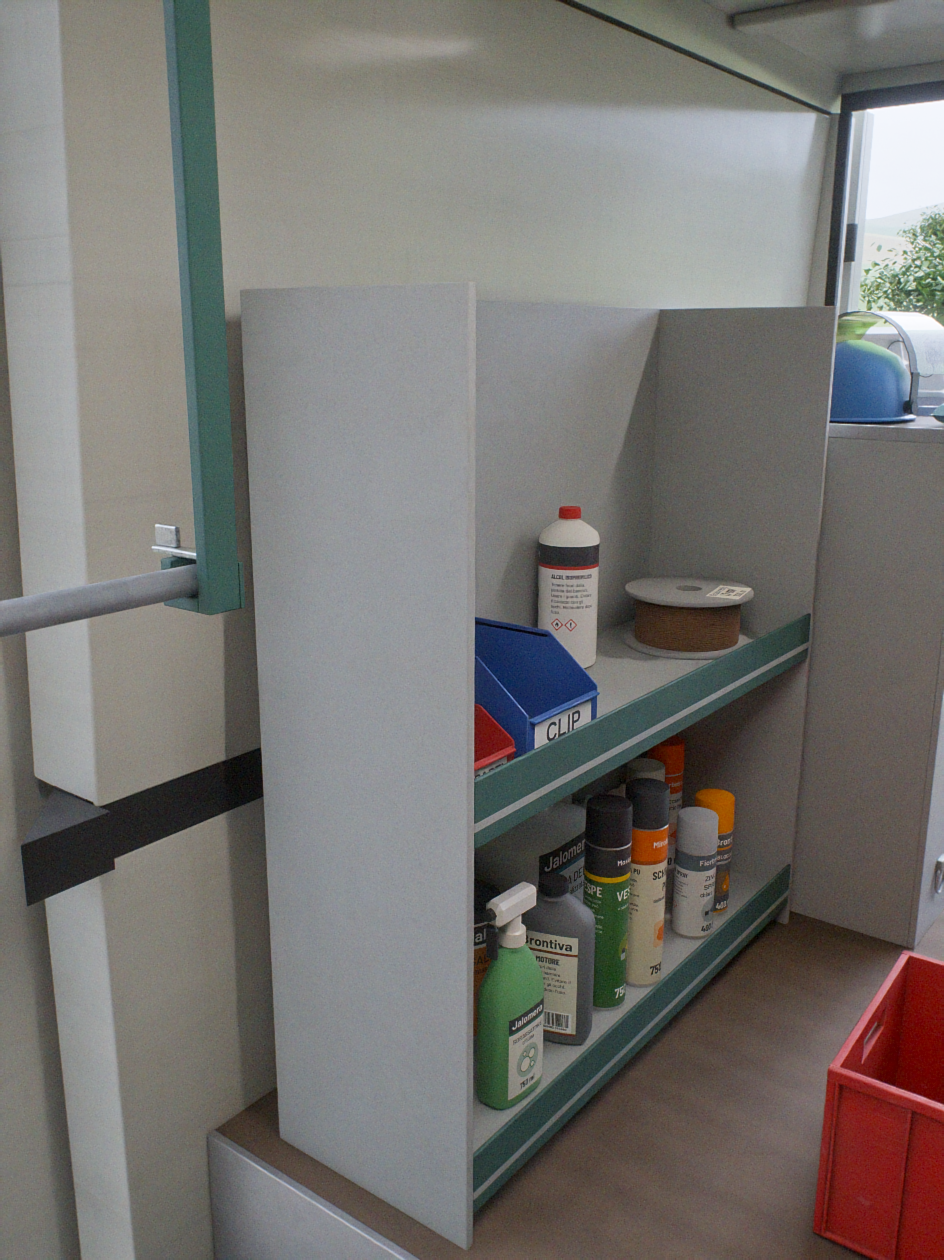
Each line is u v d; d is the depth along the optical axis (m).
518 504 1.618
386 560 1.112
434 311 1.016
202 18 0.811
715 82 1.931
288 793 1.276
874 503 1.758
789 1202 1.317
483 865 1.588
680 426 1.877
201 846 1.348
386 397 1.070
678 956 1.710
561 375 1.655
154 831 1.288
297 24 1.200
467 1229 1.239
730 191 2.061
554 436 1.665
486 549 1.573
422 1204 1.275
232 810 1.381
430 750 1.127
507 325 1.531
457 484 1.039
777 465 1.788
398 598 1.112
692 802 2.008
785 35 2.015
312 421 1.136
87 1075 1.344
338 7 1.239
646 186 1.827
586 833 1.530
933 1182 1.172
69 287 1.060
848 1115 1.214
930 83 2.220
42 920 1.357
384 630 1.133
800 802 1.936
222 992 1.414
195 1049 1.392
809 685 1.884
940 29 1.975
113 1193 1.363
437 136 1.410
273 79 1.191
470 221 1.496
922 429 1.693
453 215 1.466
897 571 1.757
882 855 1.865
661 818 1.568
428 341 1.026
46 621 0.804
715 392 1.827
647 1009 1.532
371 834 1.205
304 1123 1.382
